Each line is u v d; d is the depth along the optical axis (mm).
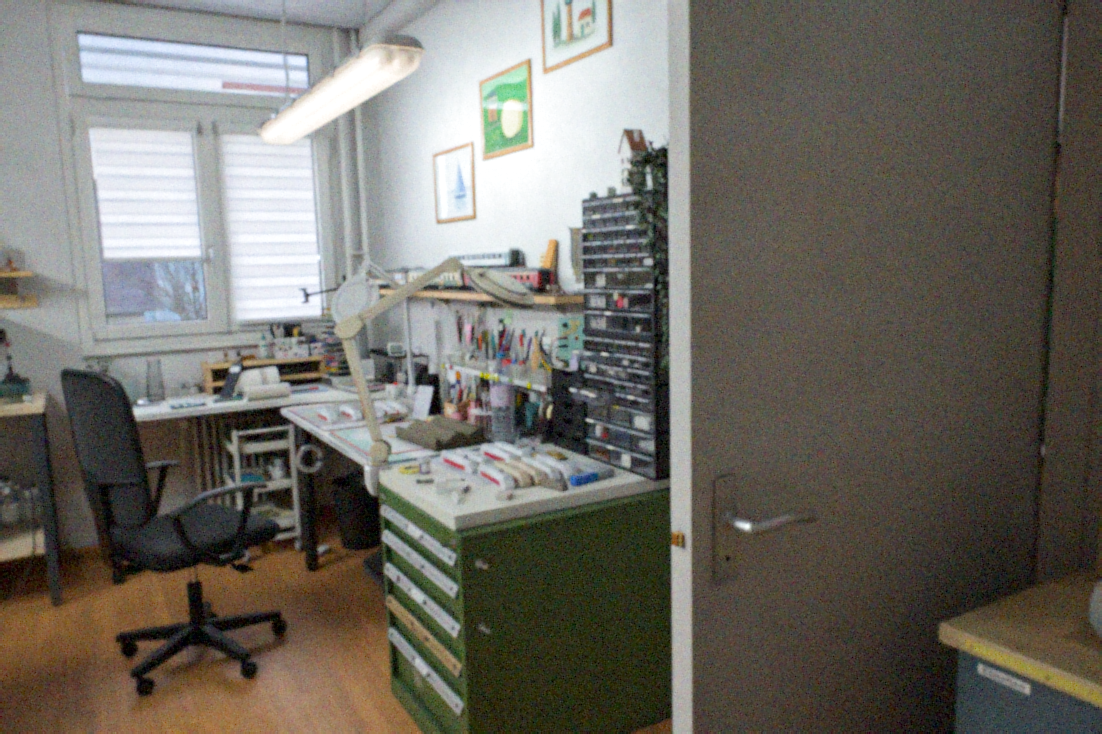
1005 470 1504
